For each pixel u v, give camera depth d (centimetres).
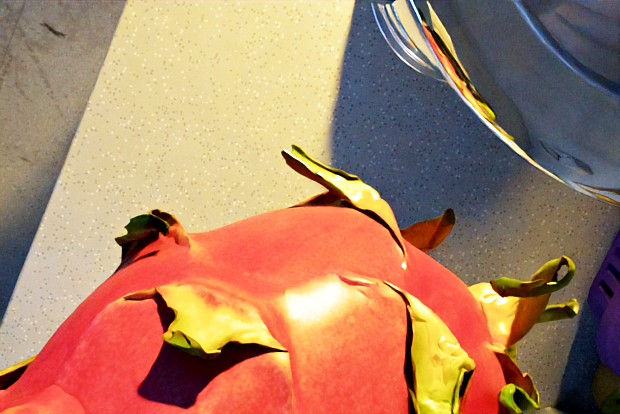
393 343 8.4
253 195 43.8
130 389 7.1
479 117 18.0
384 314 8.6
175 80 41.8
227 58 41.8
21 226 133.4
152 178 42.9
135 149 42.4
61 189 42.5
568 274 12.0
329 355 7.9
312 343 7.9
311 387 7.5
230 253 9.1
